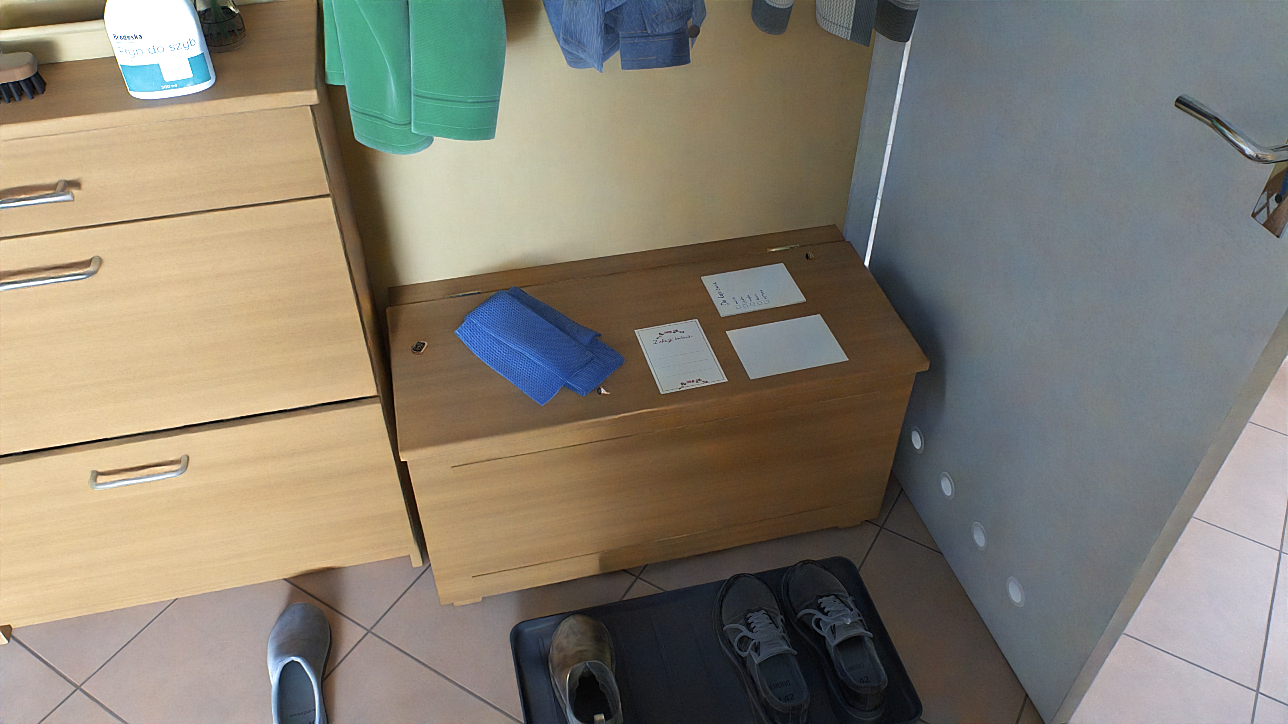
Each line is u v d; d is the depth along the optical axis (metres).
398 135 1.182
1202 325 1.108
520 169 1.591
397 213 1.589
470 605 1.746
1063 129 1.280
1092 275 1.277
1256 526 1.888
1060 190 1.309
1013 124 1.382
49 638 1.684
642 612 1.735
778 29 1.437
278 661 1.576
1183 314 1.134
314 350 1.405
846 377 1.531
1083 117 1.238
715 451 1.605
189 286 1.287
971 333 1.591
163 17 1.070
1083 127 1.241
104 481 1.468
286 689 1.609
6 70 1.094
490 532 1.602
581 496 1.598
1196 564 1.822
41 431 1.380
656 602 1.746
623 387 1.506
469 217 1.627
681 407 1.484
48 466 1.424
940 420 1.743
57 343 1.294
